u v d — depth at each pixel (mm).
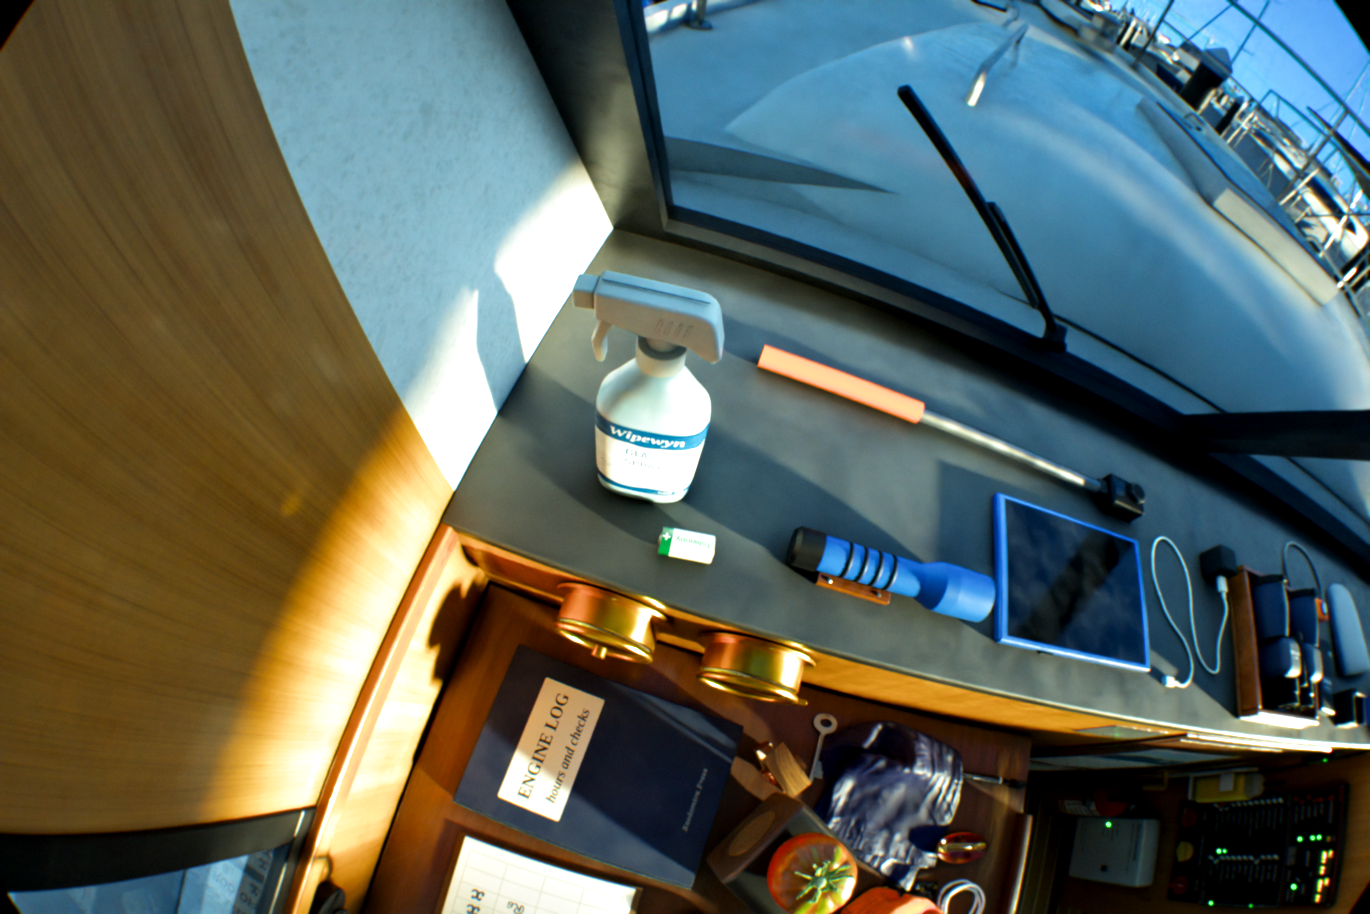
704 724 588
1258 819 653
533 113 364
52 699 106
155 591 165
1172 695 456
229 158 144
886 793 572
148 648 162
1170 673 469
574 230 556
